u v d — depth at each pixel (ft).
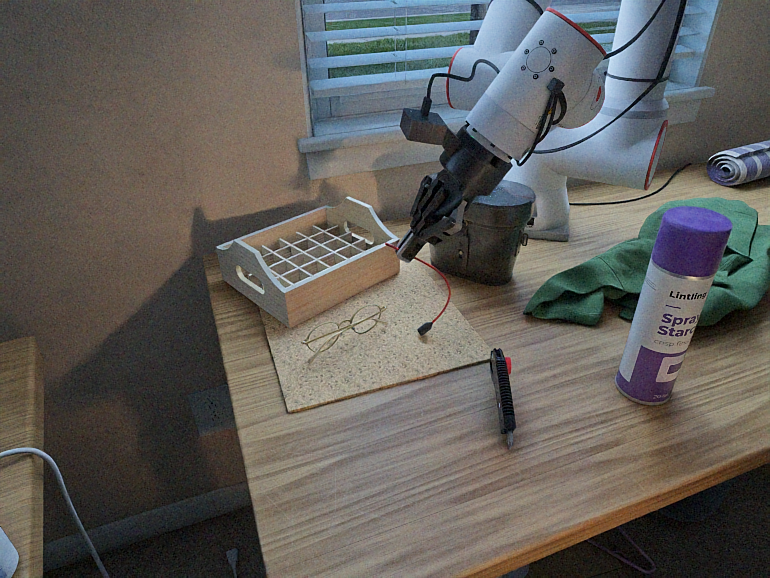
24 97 2.610
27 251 2.970
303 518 1.739
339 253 2.976
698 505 4.159
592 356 2.390
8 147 2.690
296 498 1.803
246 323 2.643
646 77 2.686
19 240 2.926
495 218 2.605
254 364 2.383
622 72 2.728
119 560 4.228
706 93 4.056
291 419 2.103
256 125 3.075
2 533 1.627
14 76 2.554
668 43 2.613
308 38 3.025
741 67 4.191
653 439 1.989
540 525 1.704
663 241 1.832
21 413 2.247
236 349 2.474
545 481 1.843
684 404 2.135
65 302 3.190
